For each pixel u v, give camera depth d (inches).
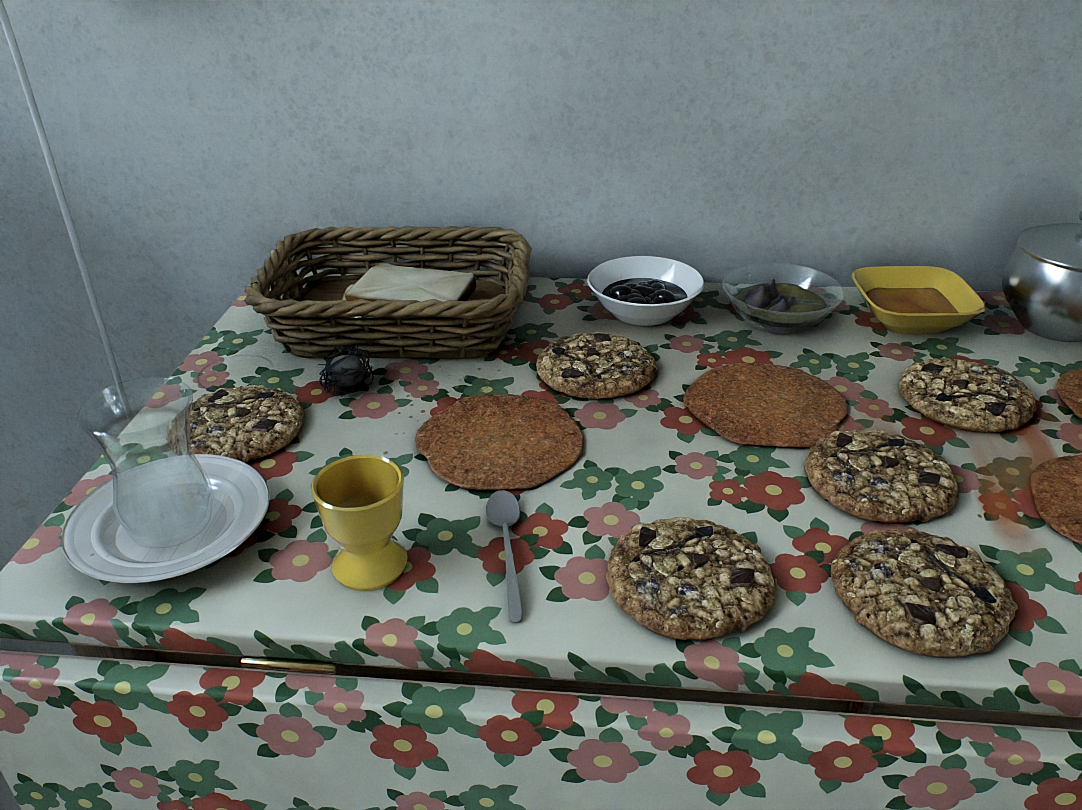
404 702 17.43
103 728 18.58
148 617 18.33
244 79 29.80
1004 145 28.45
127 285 34.49
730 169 29.74
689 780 17.55
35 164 32.19
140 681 17.94
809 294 29.28
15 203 33.10
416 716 17.35
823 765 16.91
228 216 32.51
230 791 19.34
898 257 30.80
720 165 29.70
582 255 31.93
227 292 34.21
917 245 30.50
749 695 19.70
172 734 18.45
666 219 30.88
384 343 26.61
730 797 17.71
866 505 20.46
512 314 26.92
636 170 30.07
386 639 17.76
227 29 28.99
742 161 29.55
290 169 31.32
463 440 23.18
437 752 17.88
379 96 29.62
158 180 32.04
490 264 30.59
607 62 28.32
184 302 34.64
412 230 30.35
